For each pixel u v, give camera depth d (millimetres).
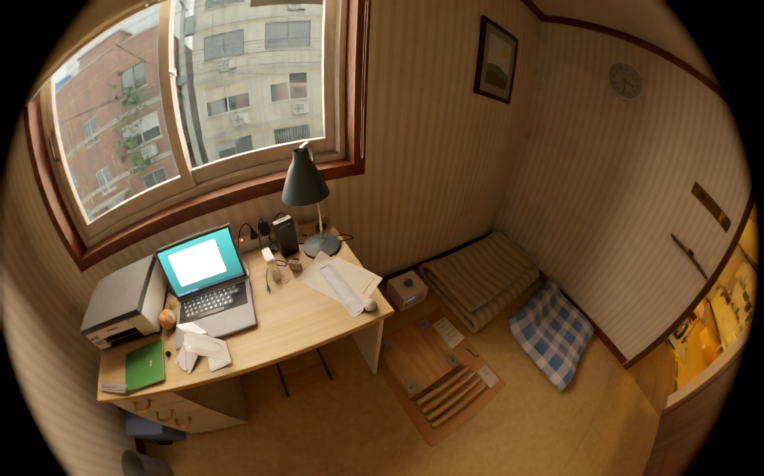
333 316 614
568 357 1001
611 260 1030
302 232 913
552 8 495
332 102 837
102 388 213
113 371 287
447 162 1223
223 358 440
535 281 1701
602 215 1039
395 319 1418
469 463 699
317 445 787
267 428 812
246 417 791
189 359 426
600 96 702
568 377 885
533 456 641
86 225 380
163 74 352
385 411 959
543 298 1330
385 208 1207
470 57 810
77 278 349
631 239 840
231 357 474
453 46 737
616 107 630
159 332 461
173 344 454
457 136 1131
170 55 327
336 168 908
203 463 532
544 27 731
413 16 573
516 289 1516
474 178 1448
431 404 954
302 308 627
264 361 485
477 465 682
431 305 1512
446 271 1547
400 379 1058
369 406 979
